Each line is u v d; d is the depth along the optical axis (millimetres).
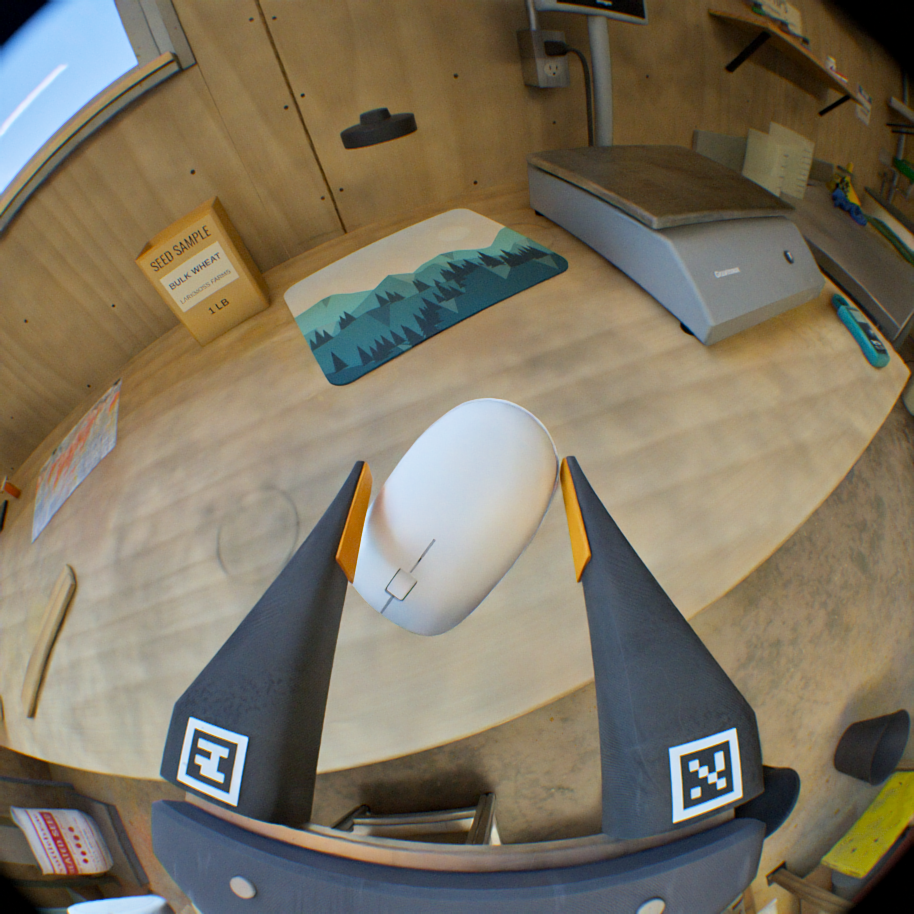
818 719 585
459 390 323
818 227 408
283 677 75
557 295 365
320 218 495
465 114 417
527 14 259
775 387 266
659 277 300
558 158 346
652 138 500
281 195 437
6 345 320
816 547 883
